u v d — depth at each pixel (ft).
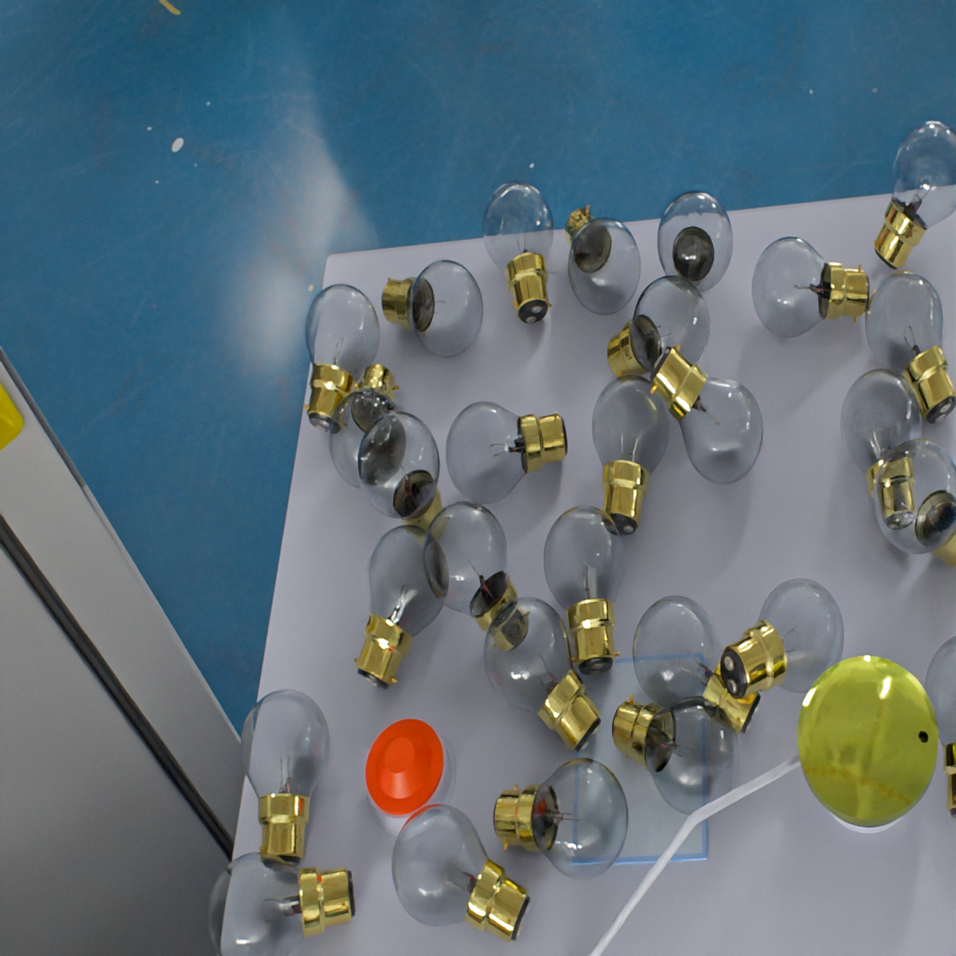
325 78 5.355
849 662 2.137
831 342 2.576
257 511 4.422
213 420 4.625
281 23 5.548
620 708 2.202
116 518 4.487
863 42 5.039
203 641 4.219
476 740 2.292
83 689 2.774
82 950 3.152
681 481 2.477
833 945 2.053
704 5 5.251
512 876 2.173
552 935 2.119
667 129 4.970
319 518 2.549
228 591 4.292
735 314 2.639
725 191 4.790
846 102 4.910
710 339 2.619
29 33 5.744
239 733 4.051
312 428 2.651
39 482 2.462
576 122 5.051
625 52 5.190
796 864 2.118
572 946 2.107
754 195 4.763
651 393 2.396
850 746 2.052
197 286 4.926
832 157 4.795
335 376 2.588
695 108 5.000
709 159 4.872
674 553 2.409
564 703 2.192
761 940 2.071
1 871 2.851
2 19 5.814
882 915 2.064
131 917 3.221
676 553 2.408
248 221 5.045
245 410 4.626
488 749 2.281
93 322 4.914
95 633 2.726
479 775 2.262
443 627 2.403
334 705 2.360
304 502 2.571
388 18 5.471
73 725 2.801
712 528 2.422
